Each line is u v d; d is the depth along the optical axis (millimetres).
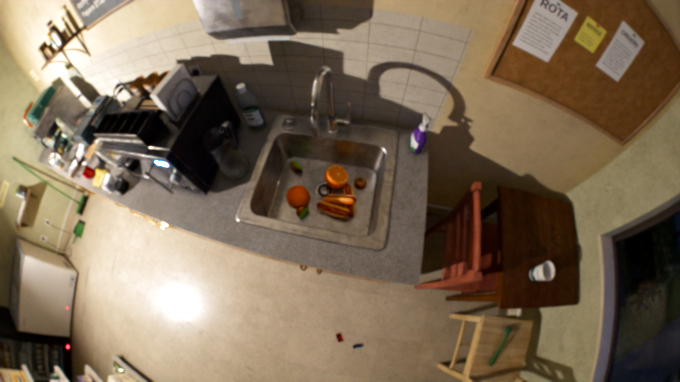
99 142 755
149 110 576
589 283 712
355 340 1381
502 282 831
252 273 1574
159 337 1306
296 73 816
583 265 797
